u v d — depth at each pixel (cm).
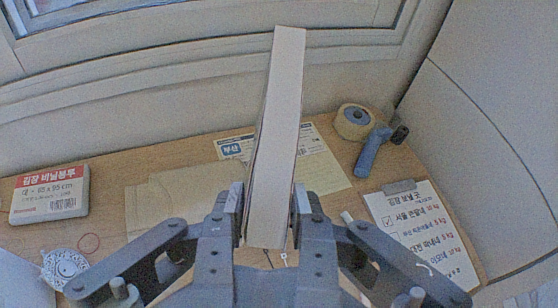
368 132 64.1
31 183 56.7
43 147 60.1
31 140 57.1
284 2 46.9
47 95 47.9
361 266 10.3
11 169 62.7
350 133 64.7
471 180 54.3
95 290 7.9
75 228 53.6
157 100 58.4
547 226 31.9
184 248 11.2
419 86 65.7
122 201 57.5
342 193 57.7
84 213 54.0
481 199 51.6
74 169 59.2
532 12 25.7
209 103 63.0
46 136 57.6
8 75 43.9
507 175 43.2
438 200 55.1
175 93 58.0
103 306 8.1
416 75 65.7
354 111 65.2
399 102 80.5
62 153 63.6
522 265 38.3
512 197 42.1
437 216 52.6
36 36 40.5
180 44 48.4
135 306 8.4
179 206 54.6
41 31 40.5
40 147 59.8
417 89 66.8
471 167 53.8
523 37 30.8
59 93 48.4
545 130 31.4
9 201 57.3
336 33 53.4
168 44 50.9
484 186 50.3
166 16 44.5
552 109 28.5
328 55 57.0
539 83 30.4
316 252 8.4
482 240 51.6
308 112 74.2
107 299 8.3
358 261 10.1
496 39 37.9
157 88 55.7
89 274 8.6
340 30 52.9
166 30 46.9
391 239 9.2
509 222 43.1
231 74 57.3
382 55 59.9
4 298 29.9
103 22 42.4
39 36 40.7
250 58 53.6
